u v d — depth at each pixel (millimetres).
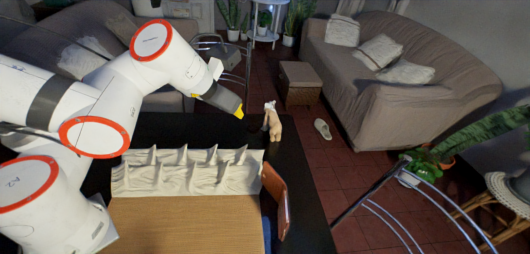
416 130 1618
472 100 1501
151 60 332
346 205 1479
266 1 2803
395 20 2176
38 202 362
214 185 648
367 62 2148
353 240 1308
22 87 252
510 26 1508
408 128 1594
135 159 692
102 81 328
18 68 257
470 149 1750
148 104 1129
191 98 1648
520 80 1461
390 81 1849
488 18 1631
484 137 1431
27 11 1943
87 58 1249
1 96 243
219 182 644
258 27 3180
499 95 1512
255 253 524
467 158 1772
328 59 2150
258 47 3363
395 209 1493
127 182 613
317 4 3440
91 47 1334
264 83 2573
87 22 1448
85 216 466
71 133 279
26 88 253
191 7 3244
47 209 380
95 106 285
